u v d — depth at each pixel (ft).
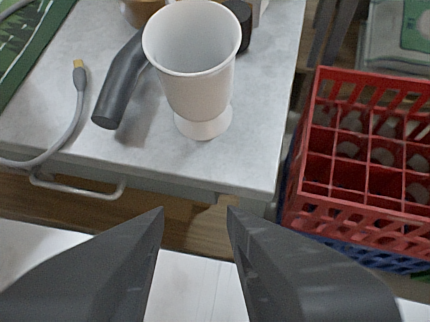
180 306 1.231
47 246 1.343
